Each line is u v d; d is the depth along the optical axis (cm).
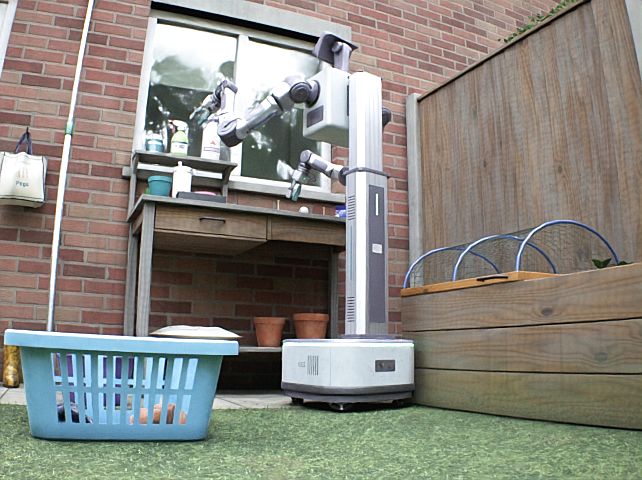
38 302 262.3
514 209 282.0
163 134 456.4
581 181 243.4
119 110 294.4
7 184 247.8
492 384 188.0
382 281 220.5
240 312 306.3
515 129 284.6
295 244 320.9
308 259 328.4
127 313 273.9
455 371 206.6
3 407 163.9
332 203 340.8
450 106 336.8
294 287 322.0
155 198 239.3
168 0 315.5
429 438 143.4
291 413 198.0
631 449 111.7
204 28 333.4
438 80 393.1
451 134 334.0
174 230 245.6
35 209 268.2
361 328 212.7
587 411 150.4
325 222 276.8
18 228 263.2
